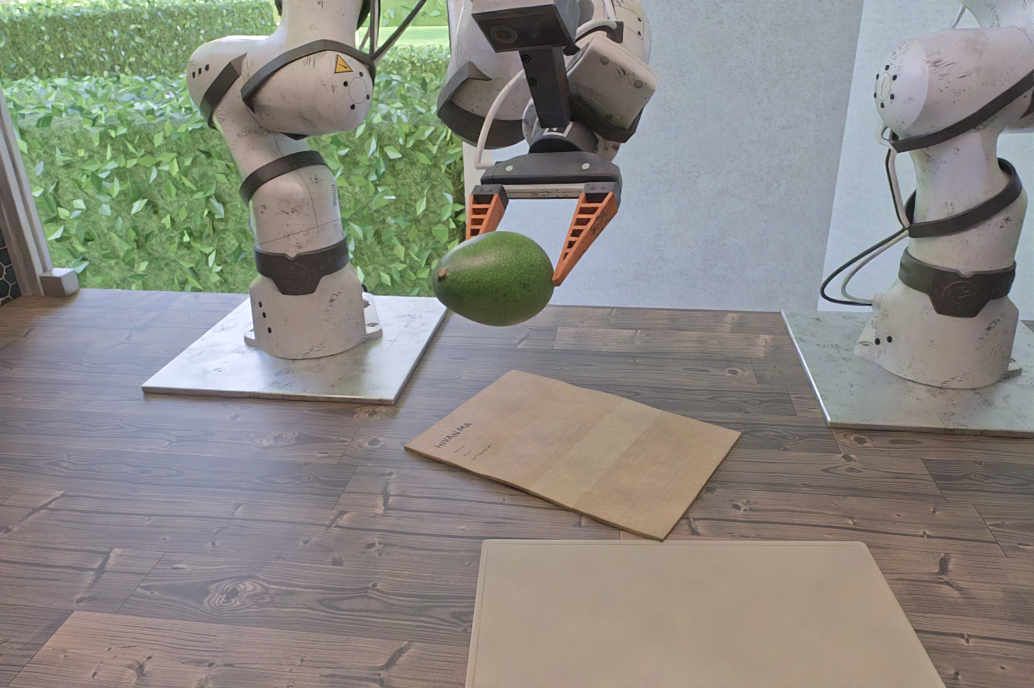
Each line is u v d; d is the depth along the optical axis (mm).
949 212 851
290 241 960
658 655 567
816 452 808
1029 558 656
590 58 603
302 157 960
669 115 2042
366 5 976
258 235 974
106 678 560
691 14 1935
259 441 848
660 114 2043
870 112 1941
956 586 627
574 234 582
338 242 1002
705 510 723
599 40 598
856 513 715
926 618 597
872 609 604
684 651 570
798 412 882
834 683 541
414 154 2609
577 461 789
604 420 861
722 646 573
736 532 694
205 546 690
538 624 596
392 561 667
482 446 820
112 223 2860
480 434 842
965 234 850
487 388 940
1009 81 775
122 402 934
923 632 584
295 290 981
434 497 749
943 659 561
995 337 899
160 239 2864
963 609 604
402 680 553
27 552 687
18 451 839
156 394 951
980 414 852
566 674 553
